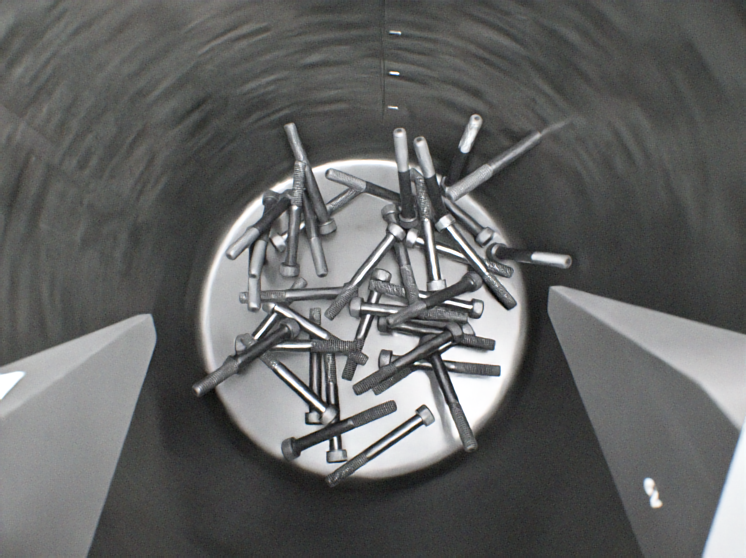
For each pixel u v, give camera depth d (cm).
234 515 25.4
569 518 19.6
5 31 20.8
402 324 35.9
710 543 6.6
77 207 26.4
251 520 25.6
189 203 34.7
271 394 36.2
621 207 26.2
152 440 26.7
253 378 36.5
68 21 22.7
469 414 35.6
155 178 31.1
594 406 9.9
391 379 35.5
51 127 24.0
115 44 24.8
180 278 35.8
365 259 38.4
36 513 7.5
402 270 36.1
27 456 7.4
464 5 27.0
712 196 20.5
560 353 31.5
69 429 8.5
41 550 7.6
